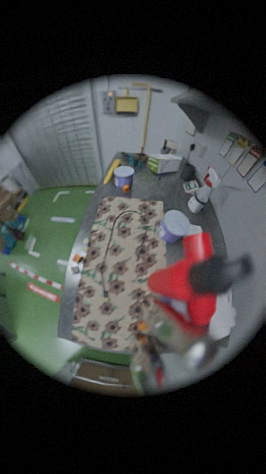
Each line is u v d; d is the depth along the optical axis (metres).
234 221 0.284
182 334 0.072
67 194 1.696
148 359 0.109
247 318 0.139
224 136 0.242
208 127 0.322
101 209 0.424
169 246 0.363
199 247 0.190
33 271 1.059
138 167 0.597
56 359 0.563
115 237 0.369
